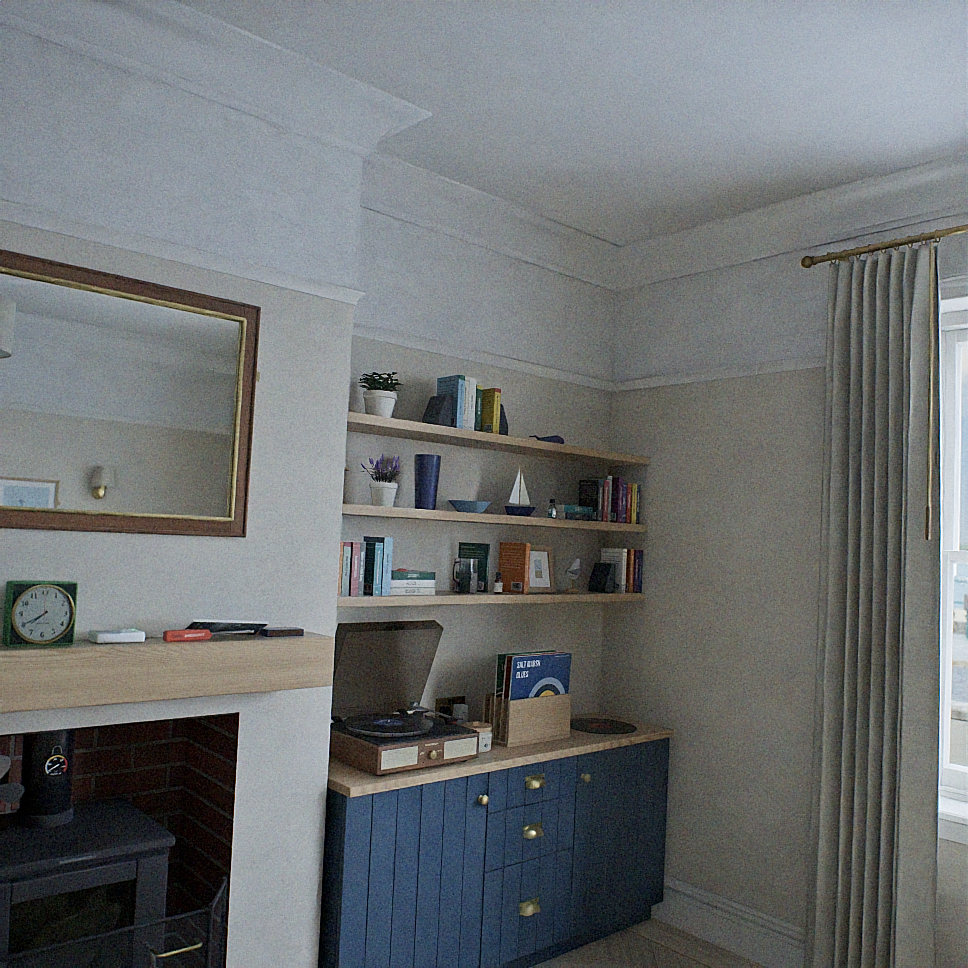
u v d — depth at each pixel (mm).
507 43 2325
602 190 3283
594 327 3994
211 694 2235
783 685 3307
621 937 3451
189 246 2343
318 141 2636
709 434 3644
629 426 3971
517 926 3052
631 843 3468
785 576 3335
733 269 3613
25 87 2093
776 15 2136
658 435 3844
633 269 3968
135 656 2108
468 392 3209
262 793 2486
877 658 2897
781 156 2916
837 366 3069
